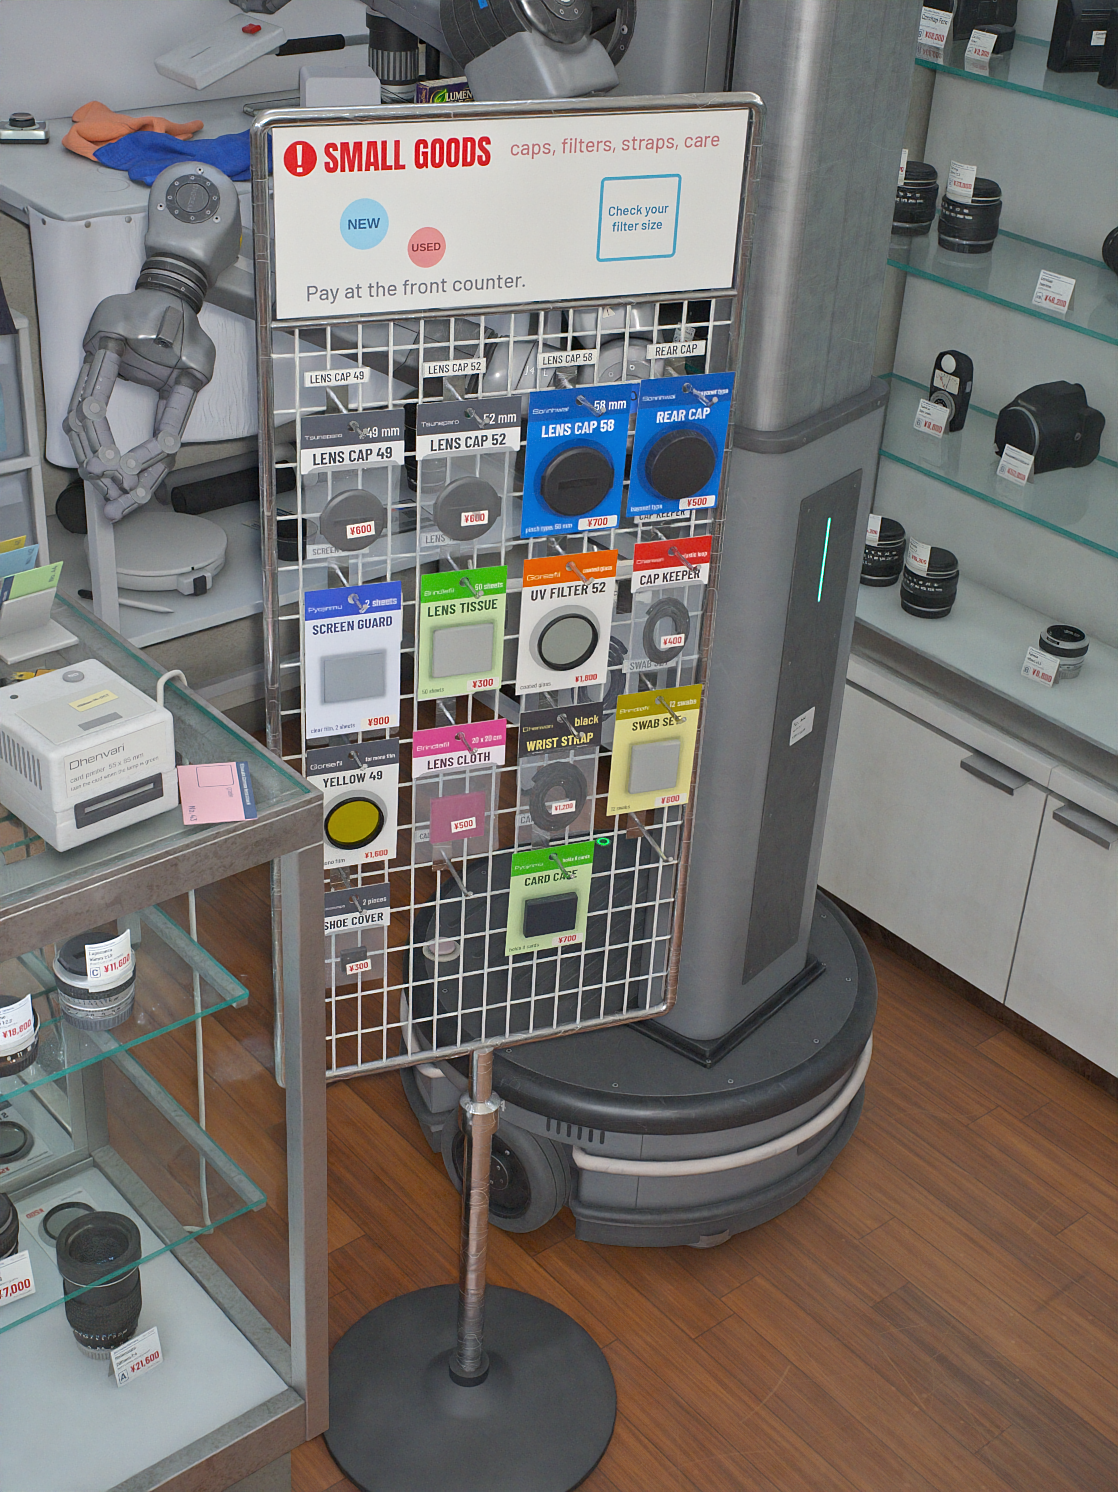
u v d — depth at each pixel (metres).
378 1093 2.648
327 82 2.561
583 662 1.727
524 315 2.816
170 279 1.759
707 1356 2.289
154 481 1.775
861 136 1.890
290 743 3.409
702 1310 2.348
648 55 1.836
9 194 2.404
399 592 1.619
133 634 2.660
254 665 3.339
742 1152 2.320
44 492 2.972
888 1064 2.754
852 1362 2.293
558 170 1.539
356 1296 2.340
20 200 2.386
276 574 1.622
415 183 1.504
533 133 1.517
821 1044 2.369
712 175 1.587
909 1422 2.223
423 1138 2.577
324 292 1.521
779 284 1.895
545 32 1.752
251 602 2.758
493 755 1.740
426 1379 2.198
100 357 1.718
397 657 1.649
